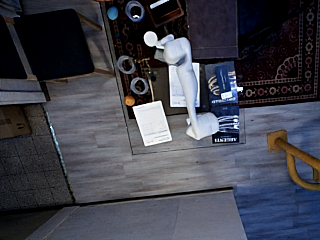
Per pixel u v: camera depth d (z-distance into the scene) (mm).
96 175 2483
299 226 2875
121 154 2428
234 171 2578
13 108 2111
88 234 1964
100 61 2136
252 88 2300
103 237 1899
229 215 2053
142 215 2198
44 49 1660
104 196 2567
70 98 2220
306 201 2767
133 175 2512
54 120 2274
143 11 1352
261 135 2467
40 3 1964
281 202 2747
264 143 2498
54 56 1678
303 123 2456
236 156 2523
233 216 2030
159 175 2532
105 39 2082
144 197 2568
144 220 2104
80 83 2184
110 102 2256
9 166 2388
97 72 1818
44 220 2282
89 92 2214
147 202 2463
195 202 2360
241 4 1593
